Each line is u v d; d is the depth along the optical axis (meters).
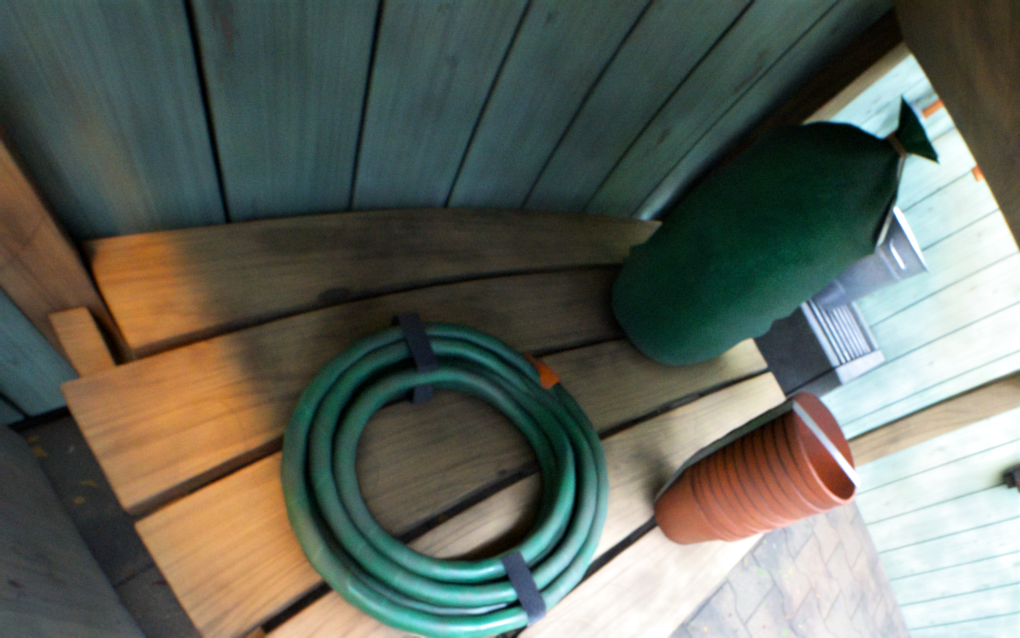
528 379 0.358
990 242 0.753
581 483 0.374
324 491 0.219
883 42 0.319
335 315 0.262
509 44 0.218
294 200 0.232
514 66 0.238
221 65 0.120
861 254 0.399
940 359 0.994
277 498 0.227
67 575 0.177
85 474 0.223
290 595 0.228
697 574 0.513
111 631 0.203
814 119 0.429
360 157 0.239
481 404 0.355
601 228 0.508
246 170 0.182
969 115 0.271
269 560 0.220
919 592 1.438
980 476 1.106
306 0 0.119
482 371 0.327
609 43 0.255
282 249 0.227
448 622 0.269
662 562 0.478
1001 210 0.372
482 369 0.327
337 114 0.192
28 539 0.150
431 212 0.329
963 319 0.900
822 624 1.125
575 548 0.352
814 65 0.373
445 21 0.174
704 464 0.397
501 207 0.414
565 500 0.352
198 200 0.174
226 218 0.206
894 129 0.593
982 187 0.686
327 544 0.225
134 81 0.098
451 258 0.343
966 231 0.768
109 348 0.157
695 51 0.300
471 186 0.352
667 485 0.455
